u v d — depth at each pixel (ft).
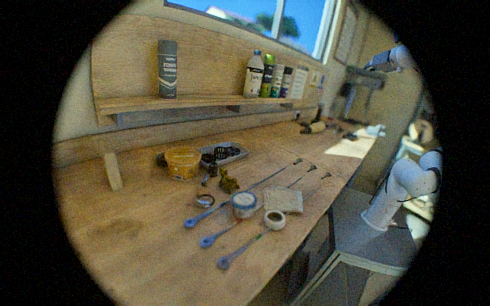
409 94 6.560
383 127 5.038
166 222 1.333
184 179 1.809
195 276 1.013
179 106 1.947
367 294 3.526
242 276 1.064
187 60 2.212
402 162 1.888
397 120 7.212
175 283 0.951
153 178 1.780
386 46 6.601
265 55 2.930
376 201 2.183
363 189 7.926
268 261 1.185
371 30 6.794
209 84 2.631
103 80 1.627
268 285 3.620
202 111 2.763
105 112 1.423
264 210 1.637
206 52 2.348
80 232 1.062
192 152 1.895
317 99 5.877
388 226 2.246
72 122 1.606
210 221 1.421
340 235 2.013
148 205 1.449
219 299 0.918
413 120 6.614
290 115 4.960
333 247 1.920
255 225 1.461
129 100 1.746
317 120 4.967
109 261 0.959
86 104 1.650
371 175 8.629
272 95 3.453
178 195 1.626
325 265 1.978
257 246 1.283
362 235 2.049
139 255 1.052
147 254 1.072
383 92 7.322
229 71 2.785
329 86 6.381
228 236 1.322
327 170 2.606
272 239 1.360
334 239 1.964
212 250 1.195
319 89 5.641
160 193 1.606
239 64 2.863
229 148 2.575
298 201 1.790
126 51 1.660
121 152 2.111
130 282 0.888
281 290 3.551
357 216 2.367
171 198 1.575
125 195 1.493
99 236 1.089
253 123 3.869
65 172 1.560
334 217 2.289
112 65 1.625
